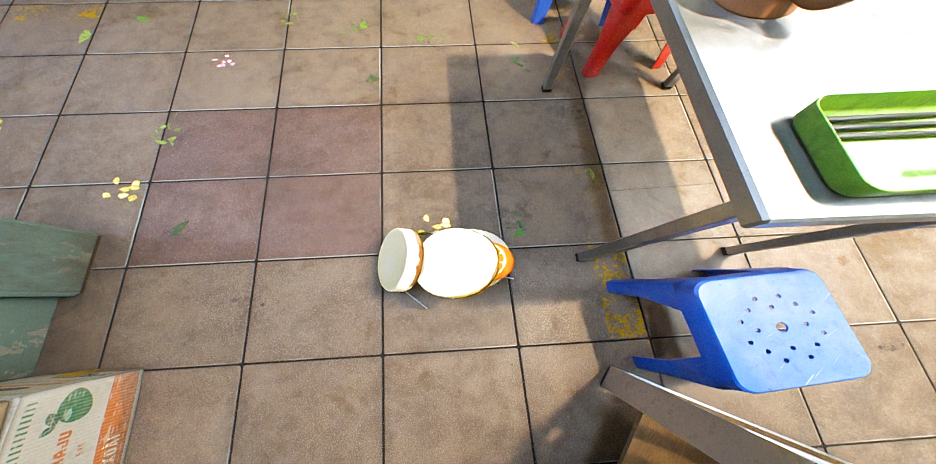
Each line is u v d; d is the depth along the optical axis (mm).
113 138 845
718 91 312
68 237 687
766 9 340
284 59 952
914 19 354
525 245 766
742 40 337
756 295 489
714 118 310
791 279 499
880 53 335
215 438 616
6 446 450
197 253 742
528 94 926
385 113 892
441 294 570
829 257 771
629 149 868
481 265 545
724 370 461
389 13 1029
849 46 337
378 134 867
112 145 838
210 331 684
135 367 656
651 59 984
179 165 821
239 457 606
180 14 1008
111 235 753
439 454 615
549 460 615
